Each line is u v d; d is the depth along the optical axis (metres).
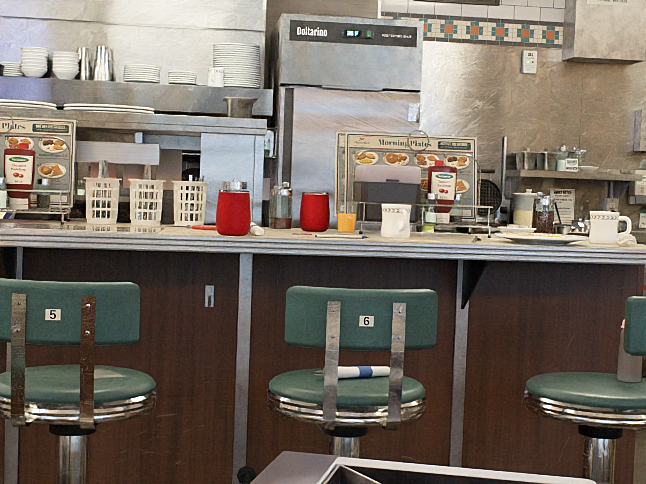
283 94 5.185
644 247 2.936
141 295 2.930
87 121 3.299
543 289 3.081
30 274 2.887
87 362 2.174
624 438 3.139
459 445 3.066
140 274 2.926
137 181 3.167
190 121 3.340
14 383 2.175
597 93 6.203
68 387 2.263
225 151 3.388
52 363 2.908
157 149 3.401
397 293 2.265
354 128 5.240
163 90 5.197
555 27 6.148
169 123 3.332
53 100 5.131
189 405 2.964
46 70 5.191
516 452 3.097
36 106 3.330
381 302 2.252
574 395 2.420
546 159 5.960
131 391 2.297
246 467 2.982
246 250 2.695
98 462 2.940
